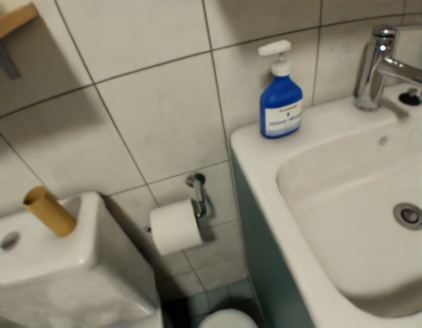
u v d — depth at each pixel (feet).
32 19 0.964
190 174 1.834
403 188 1.569
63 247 1.335
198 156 1.744
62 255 1.296
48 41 1.046
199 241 1.757
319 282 0.864
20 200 1.617
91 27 1.060
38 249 1.349
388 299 1.109
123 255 1.757
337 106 1.609
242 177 1.582
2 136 1.281
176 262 2.711
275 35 1.292
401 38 1.460
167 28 1.149
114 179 1.701
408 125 1.480
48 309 1.597
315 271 0.896
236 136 1.560
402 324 0.699
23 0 0.899
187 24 1.158
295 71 1.469
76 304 1.621
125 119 1.419
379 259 1.281
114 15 1.053
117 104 1.346
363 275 1.234
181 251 2.574
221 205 2.198
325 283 0.858
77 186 1.663
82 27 1.050
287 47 1.143
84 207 1.534
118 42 1.136
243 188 1.671
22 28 0.974
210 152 1.745
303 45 1.365
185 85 1.369
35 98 1.202
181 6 1.097
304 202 1.587
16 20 0.773
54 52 1.085
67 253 1.301
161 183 1.836
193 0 1.091
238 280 3.519
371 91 1.423
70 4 0.973
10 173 1.454
